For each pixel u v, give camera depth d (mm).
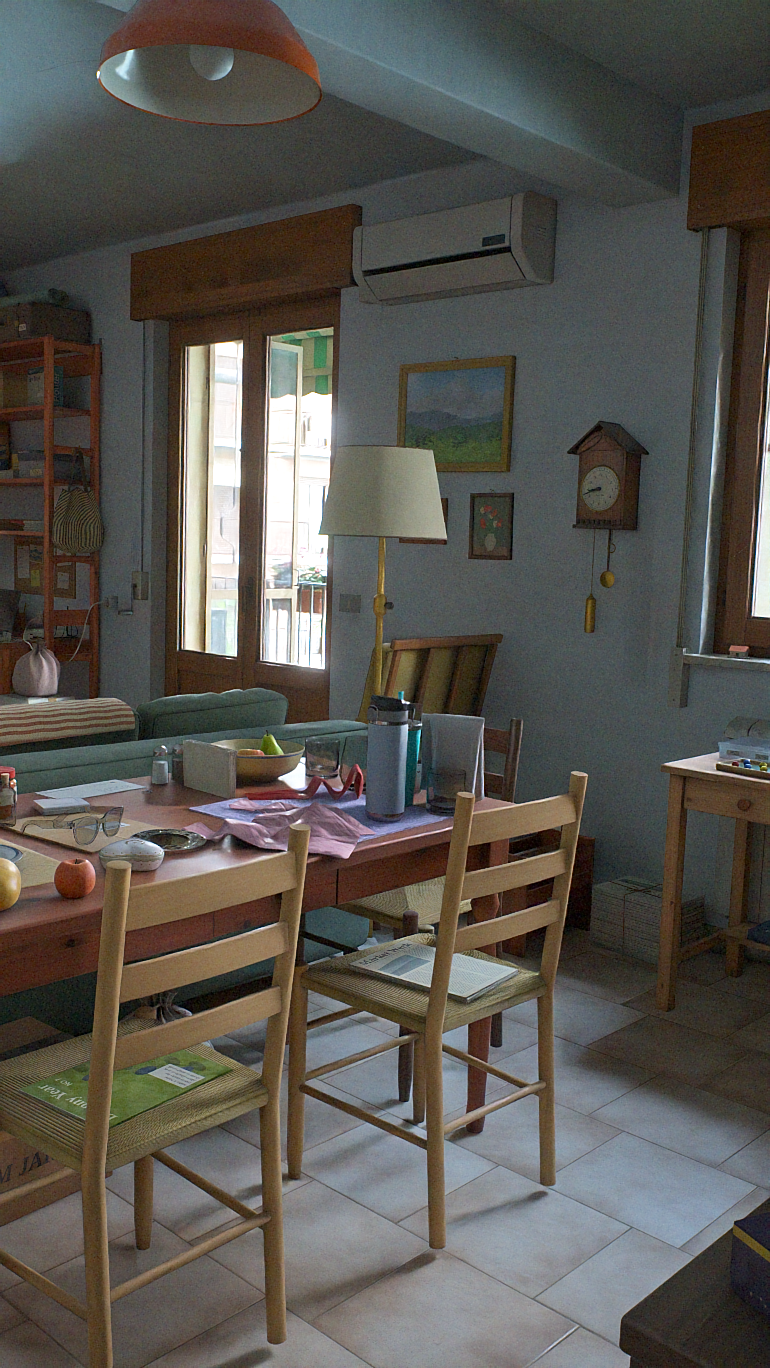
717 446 4001
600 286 4228
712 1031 3394
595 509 4186
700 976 3827
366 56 2934
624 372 4185
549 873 2379
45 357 6061
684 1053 3239
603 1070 3118
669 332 4059
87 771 2862
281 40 2081
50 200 5332
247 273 5379
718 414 3983
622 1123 2834
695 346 3956
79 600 6558
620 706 4283
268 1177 1973
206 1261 2242
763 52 3488
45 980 1892
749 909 3864
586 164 3697
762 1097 2994
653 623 4171
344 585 5178
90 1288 1729
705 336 3971
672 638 4125
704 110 3922
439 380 4732
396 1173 2577
